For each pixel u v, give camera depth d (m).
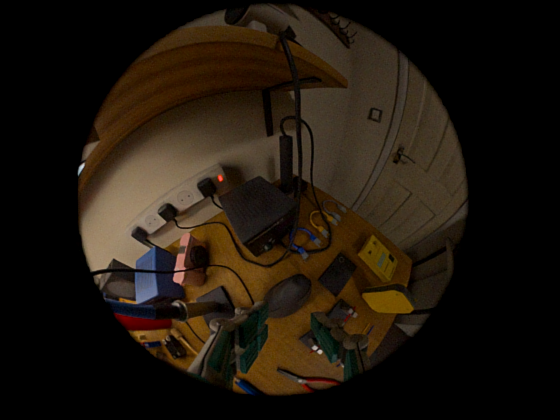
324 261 0.198
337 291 0.144
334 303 0.129
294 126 0.320
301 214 0.297
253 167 0.322
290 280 0.122
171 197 0.170
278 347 0.076
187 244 0.175
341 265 0.181
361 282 0.142
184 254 0.158
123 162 0.071
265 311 0.063
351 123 0.524
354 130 0.538
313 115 0.336
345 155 0.715
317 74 0.081
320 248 0.222
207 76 0.057
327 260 0.199
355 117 0.472
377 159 0.501
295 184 0.391
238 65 0.054
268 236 0.187
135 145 0.081
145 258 0.119
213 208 0.305
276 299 0.111
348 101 0.411
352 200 0.858
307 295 0.122
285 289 0.114
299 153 0.101
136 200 0.123
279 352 0.067
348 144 0.641
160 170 0.148
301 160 0.107
